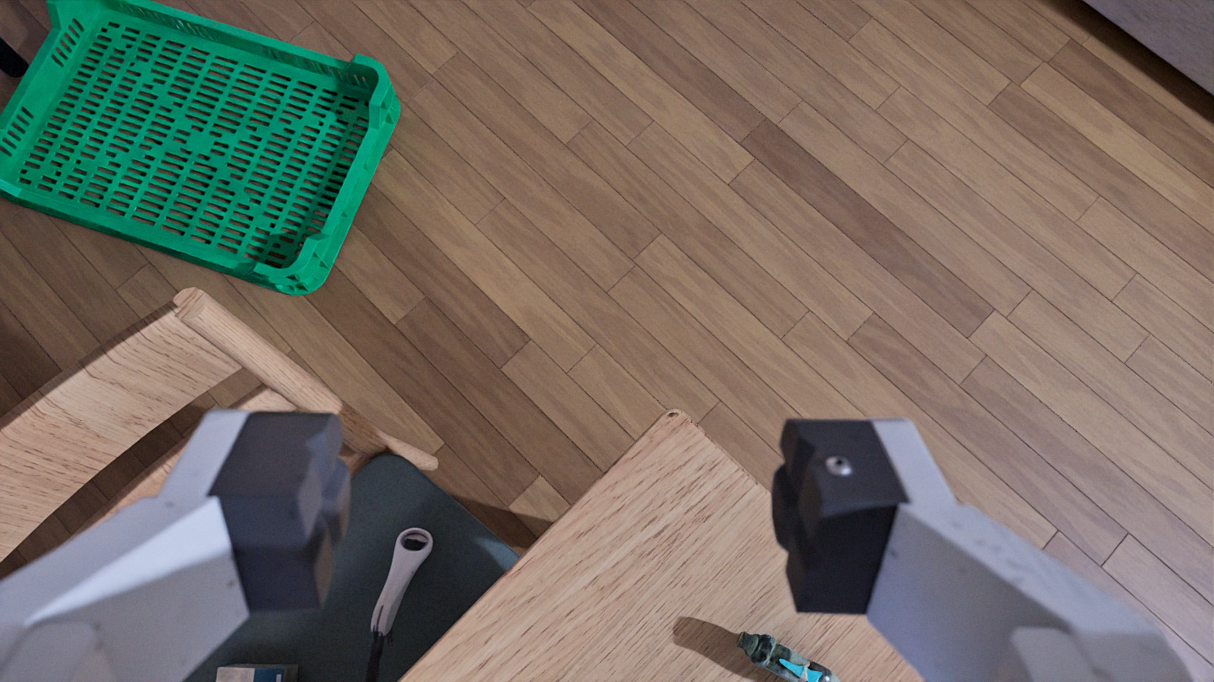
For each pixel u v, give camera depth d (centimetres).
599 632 55.6
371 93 148.5
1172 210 143.0
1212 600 126.5
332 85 149.1
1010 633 8.2
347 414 79.6
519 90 149.9
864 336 137.6
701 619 55.7
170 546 8.5
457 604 83.4
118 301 140.0
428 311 139.2
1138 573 127.6
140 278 141.1
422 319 138.9
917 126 147.5
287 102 148.3
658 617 55.8
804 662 51.7
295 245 141.2
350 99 149.6
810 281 140.1
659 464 58.4
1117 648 7.5
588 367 136.5
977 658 8.7
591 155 146.5
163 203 143.3
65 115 147.8
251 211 142.8
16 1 155.3
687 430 59.0
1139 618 7.8
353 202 143.2
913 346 137.2
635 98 149.3
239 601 9.6
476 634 55.6
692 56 151.5
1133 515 129.8
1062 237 141.9
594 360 136.8
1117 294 139.3
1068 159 145.6
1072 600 7.9
